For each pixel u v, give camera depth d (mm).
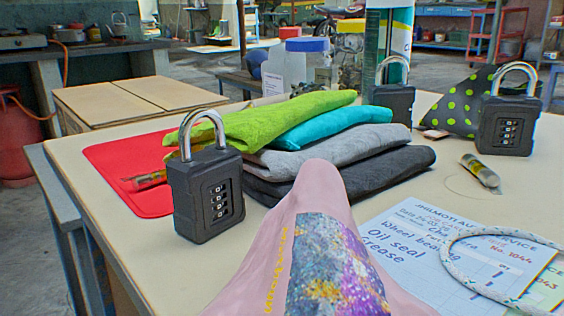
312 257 188
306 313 175
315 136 382
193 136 365
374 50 540
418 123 550
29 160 895
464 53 7158
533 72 409
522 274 244
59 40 2565
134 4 3025
